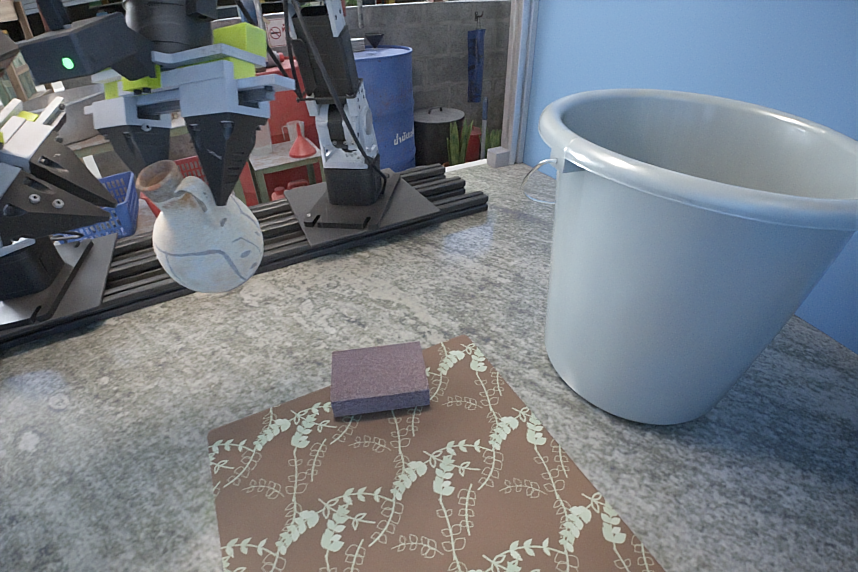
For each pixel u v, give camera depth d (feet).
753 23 1.487
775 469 1.131
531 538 1.038
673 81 1.898
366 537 1.057
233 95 0.802
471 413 1.365
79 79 6.197
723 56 1.646
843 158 0.983
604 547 1.005
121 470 1.214
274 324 1.759
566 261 1.194
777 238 0.761
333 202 2.320
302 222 2.243
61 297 1.753
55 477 1.183
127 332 1.739
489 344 1.626
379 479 1.190
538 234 2.290
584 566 0.973
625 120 1.401
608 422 1.316
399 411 1.382
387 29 8.234
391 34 8.318
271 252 2.043
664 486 1.129
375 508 1.120
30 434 1.309
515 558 1.000
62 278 1.834
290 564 1.002
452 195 2.686
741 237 0.784
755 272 0.824
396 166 7.875
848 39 1.204
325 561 1.009
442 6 8.483
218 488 1.169
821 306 1.564
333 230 2.158
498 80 10.118
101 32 0.630
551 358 1.475
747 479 1.118
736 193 0.700
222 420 1.370
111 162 7.092
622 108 1.376
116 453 1.262
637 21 1.960
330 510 1.117
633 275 0.979
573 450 1.244
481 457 1.235
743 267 0.823
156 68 0.821
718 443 1.223
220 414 1.390
